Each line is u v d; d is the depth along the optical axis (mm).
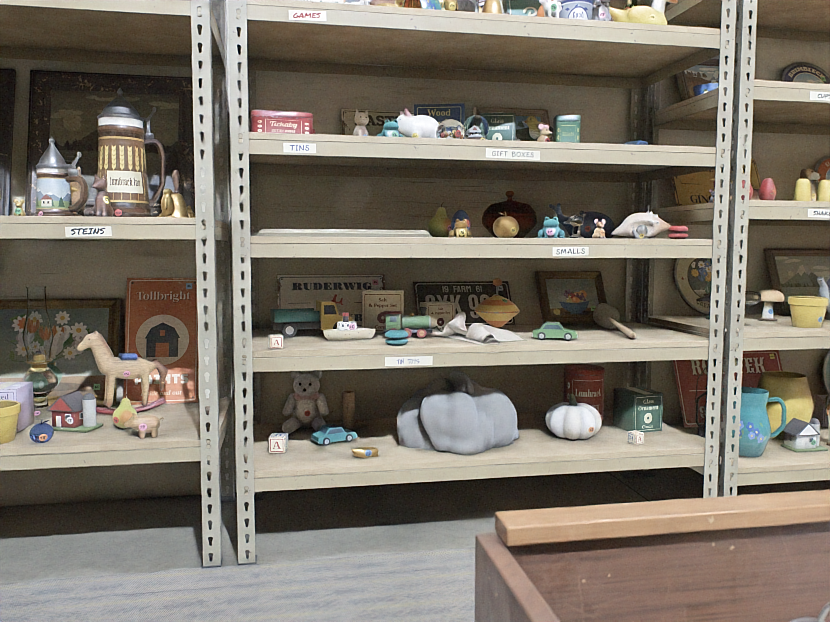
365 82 2075
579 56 1934
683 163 1745
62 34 1750
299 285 2070
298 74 2038
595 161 1702
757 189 2119
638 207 2220
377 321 1929
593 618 587
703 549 600
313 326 1860
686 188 2236
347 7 1567
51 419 1767
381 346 1673
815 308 1897
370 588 1512
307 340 1776
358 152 1597
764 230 2355
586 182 2226
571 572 579
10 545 1725
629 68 2061
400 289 2144
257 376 2045
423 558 1659
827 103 1968
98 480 2028
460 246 1658
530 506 1998
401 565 1622
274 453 1755
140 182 1725
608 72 2109
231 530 1821
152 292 1999
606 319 2033
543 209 2207
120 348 2009
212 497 1597
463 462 1704
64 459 1534
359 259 2114
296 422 1957
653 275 2248
